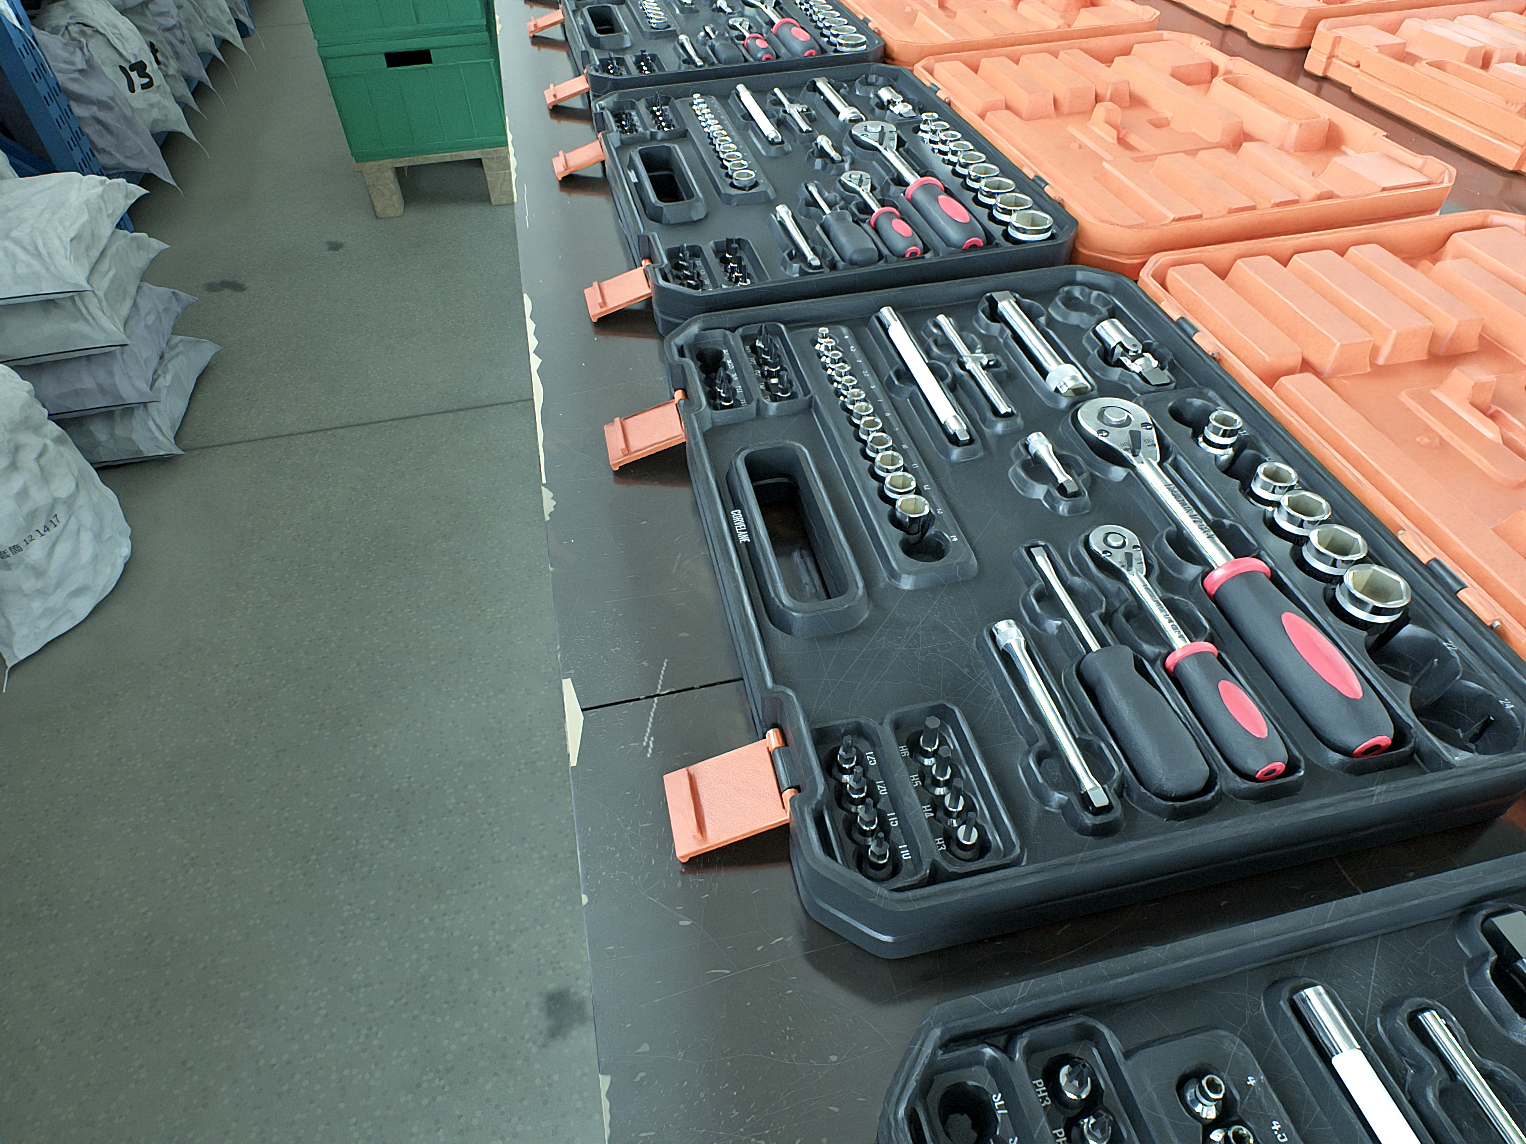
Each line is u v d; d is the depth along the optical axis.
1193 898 0.398
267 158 2.944
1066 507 0.520
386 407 1.974
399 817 1.287
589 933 0.394
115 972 1.145
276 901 1.205
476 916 1.185
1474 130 0.920
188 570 1.640
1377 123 0.991
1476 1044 0.326
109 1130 1.023
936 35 1.132
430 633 1.523
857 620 0.468
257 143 3.034
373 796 1.311
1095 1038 0.327
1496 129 0.898
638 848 0.421
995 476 0.547
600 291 0.748
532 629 1.524
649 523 0.573
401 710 1.415
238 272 2.414
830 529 0.499
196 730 1.398
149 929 1.183
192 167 2.905
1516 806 0.425
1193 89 1.016
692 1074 0.354
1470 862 0.407
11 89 2.249
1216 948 0.339
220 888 1.220
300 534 1.700
